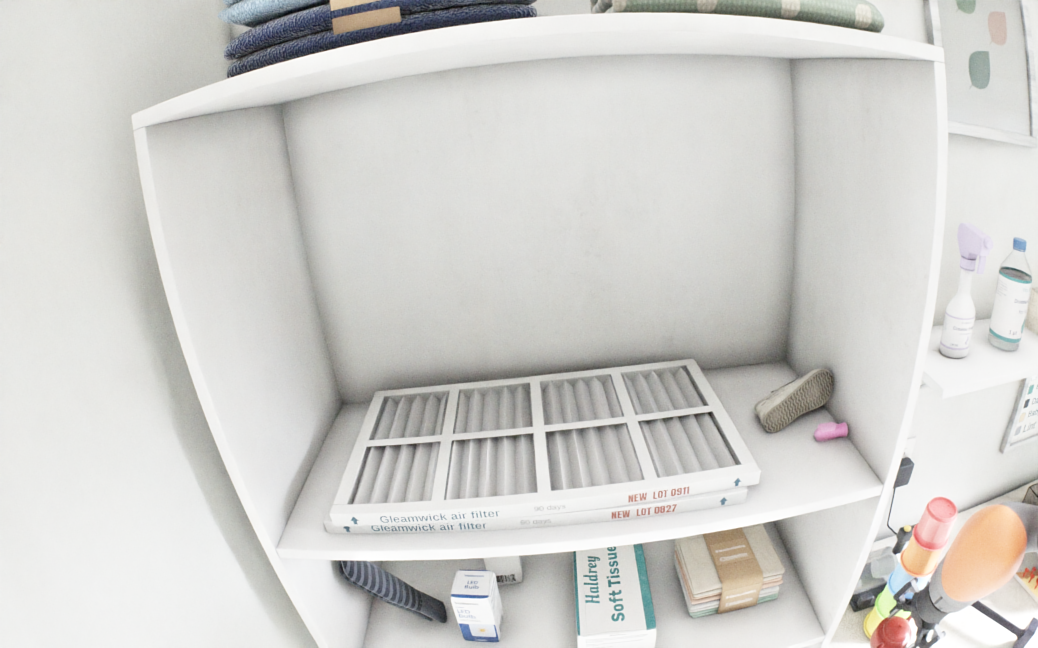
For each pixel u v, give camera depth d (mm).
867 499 632
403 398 858
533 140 767
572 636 822
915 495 1093
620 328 884
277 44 430
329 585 749
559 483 650
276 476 651
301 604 651
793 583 842
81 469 386
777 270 847
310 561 703
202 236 526
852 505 674
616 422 739
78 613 327
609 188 796
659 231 822
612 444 701
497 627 813
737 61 716
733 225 818
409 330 880
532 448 732
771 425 727
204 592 550
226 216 579
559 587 925
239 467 563
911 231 502
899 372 555
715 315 877
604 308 870
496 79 730
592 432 732
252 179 646
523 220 814
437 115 749
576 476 661
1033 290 809
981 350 797
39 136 331
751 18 386
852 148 597
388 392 872
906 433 557
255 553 700
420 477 686
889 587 846
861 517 646
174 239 471
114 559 405
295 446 722
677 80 731
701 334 890
